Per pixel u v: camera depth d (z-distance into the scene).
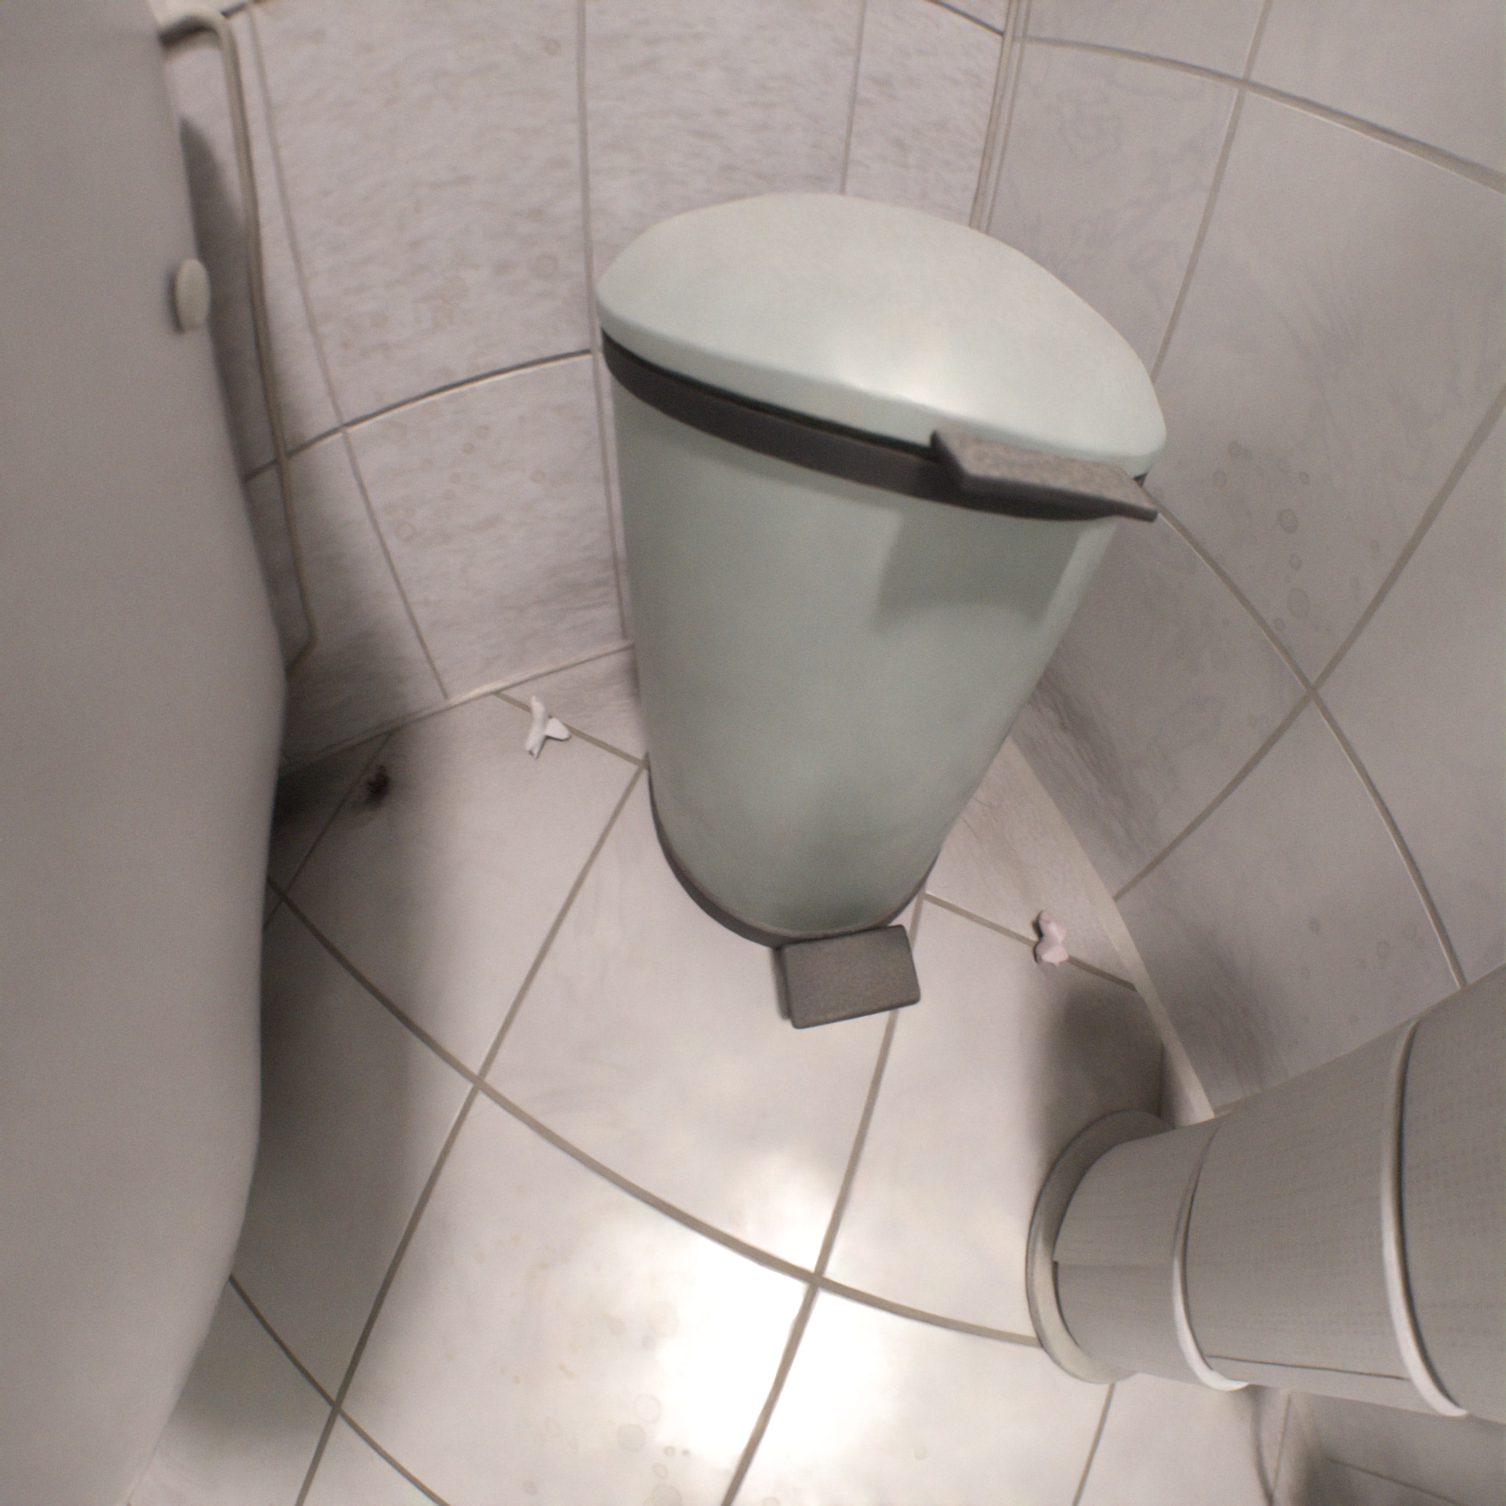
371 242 0.159
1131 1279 0.149
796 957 0.263
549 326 0.234
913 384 0.090
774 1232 0.227
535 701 0.349
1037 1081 0.268
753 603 0.143
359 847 0.312
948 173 0.231
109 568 0.076
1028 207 0.219
